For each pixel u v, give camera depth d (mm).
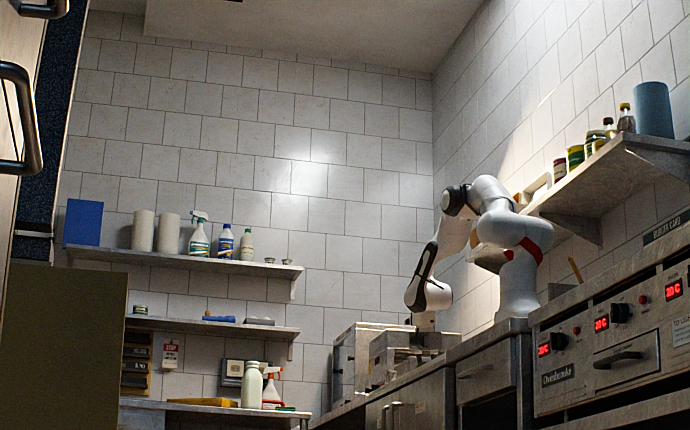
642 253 1825
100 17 5159
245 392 4259
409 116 5440
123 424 4007
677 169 2761
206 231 4906
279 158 5148
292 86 5315
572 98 3688
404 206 5242
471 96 4859
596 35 3523
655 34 3082
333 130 5287
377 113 5393
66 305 1632
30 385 1571
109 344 1624
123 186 4870
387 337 3915
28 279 1634
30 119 574
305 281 4952
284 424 4439
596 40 3520
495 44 4586
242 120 5167
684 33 2898
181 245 4846
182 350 4665
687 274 1632
